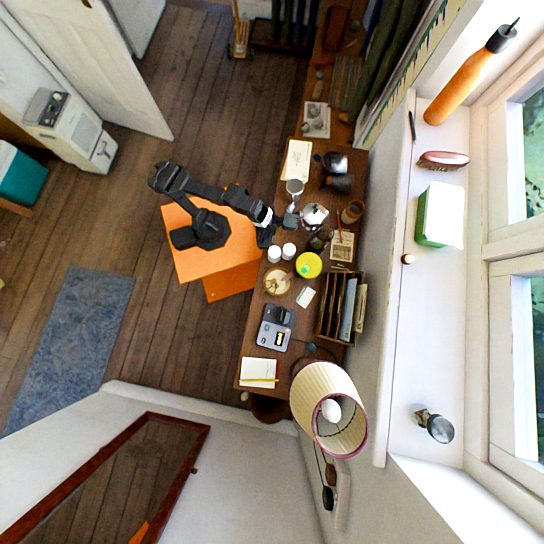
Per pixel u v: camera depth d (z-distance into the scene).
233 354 1.628
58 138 1.493
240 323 1.675
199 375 1.596
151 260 1.769
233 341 1.647
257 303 0.920
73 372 1.586
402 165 0.701
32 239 1.794
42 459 0.846
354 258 0.965
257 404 1.427
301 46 2.185
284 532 0.766
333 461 0.743
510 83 0.627
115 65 1.422
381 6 1.186
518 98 0.623
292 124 2.052
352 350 0.852
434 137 0.722
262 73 2.172
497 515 0.398
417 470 0.484
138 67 2.171
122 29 2.057
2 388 1.564
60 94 1.465
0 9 1.256
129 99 1.668
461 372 0.574
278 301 0.922
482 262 0.589
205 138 2.011
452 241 0.583
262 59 2.209
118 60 1.363
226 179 1.927
